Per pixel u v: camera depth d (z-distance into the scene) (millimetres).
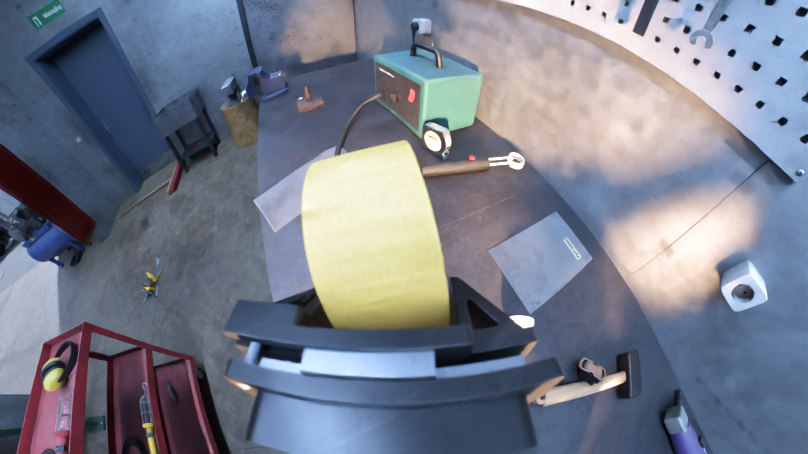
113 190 1535
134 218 1590
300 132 690
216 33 1318
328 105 790
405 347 63
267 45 1135
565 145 477
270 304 76
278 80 855
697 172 182
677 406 173
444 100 563
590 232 485
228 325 66
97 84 789
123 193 1682
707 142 148
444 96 553
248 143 2137
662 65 165
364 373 58
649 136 259
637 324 337
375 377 58
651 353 288
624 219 379
